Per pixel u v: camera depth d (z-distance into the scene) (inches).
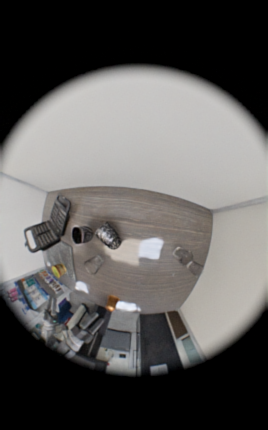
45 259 11.26
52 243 8.13
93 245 12.13
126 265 11.90
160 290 11.35
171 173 7.10
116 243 9.96
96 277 11.57
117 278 11.64
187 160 4.38
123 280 11.62
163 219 12.49
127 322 32.24
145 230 12.36
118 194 12.81
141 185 11.58
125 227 12.39
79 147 3.39
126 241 12.23
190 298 9.71
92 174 8.79
